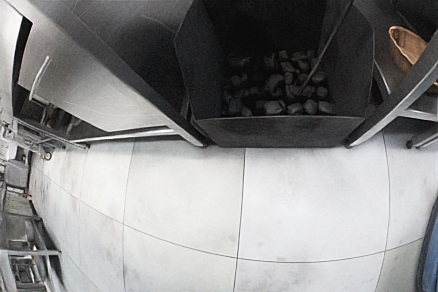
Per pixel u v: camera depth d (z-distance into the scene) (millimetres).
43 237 1047
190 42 335
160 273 532
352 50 257
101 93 284
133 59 271
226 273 472
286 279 408
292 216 471
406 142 374
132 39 255
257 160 559
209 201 567
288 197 493
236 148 594
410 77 129
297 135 407
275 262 441
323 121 311
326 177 470
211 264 496
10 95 167
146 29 288
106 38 194
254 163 559
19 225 822
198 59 384
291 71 504
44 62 132
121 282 565
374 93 474
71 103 315
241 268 464
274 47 546
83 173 880
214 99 511
